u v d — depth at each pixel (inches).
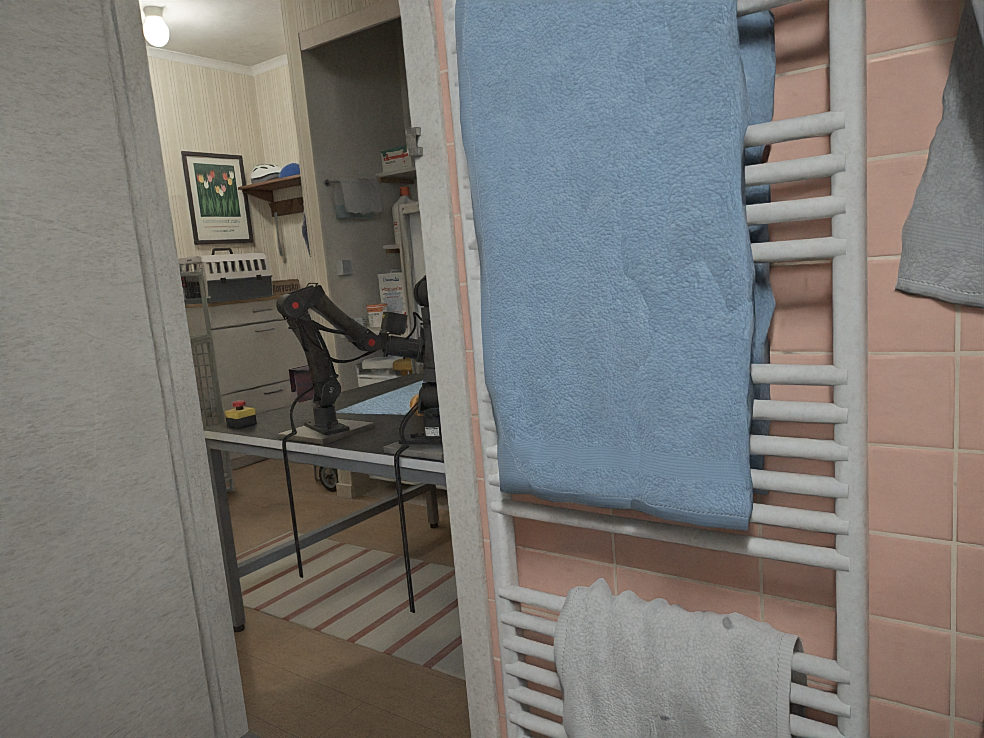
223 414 156.62
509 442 35.95
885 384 30.44
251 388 192.47
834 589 33.15
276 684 82.17
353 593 103.29
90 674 56.97
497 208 33.85
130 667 60.15
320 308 79.86
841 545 29.43
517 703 41.44
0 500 51.03
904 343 29.78
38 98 53.67
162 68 171.18
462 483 44.62
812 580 33.66
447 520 129.90
